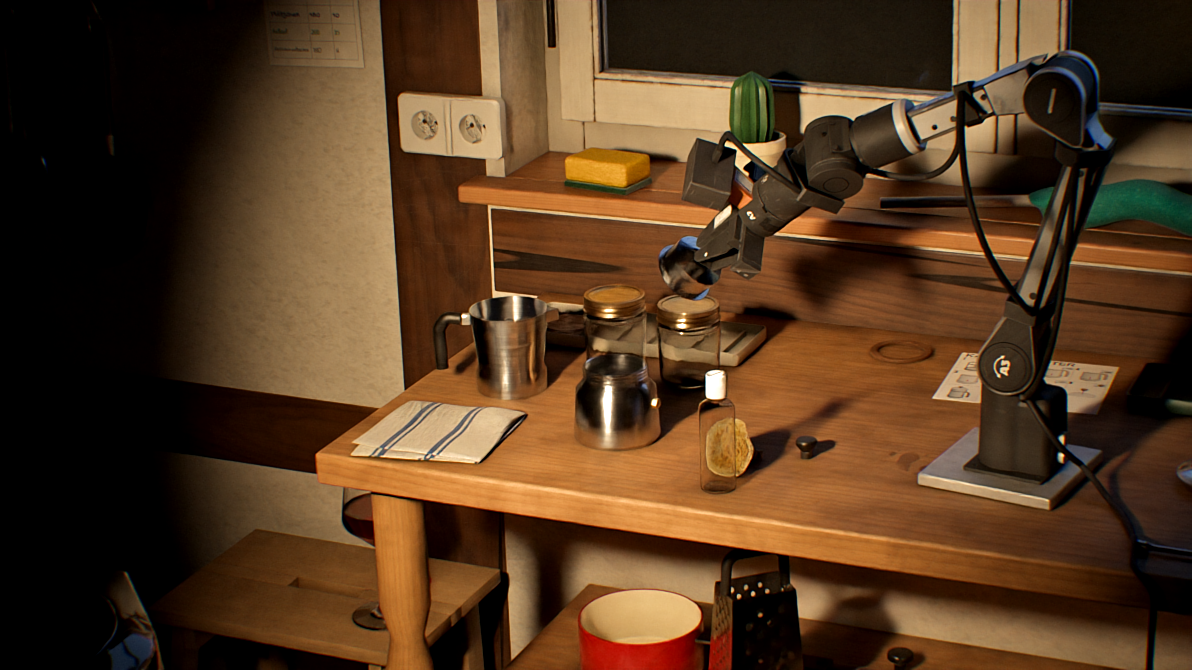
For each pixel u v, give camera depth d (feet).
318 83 10.267
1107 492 7.862
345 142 10.306
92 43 10.399
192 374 11.076
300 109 10.349
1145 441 8.278
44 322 11.357
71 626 6.396
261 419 10.984
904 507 7.804
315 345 10.724
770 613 8.948
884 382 8.929
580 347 9.394
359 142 10.276
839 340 9.398
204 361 11.022
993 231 9.033
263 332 10.824
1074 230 7.599
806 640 9.902
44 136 10.993
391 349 10.556
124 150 10.823
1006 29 9.231
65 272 11.202
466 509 10.660
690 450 8.345
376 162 10.273
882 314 9.497
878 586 9.910
